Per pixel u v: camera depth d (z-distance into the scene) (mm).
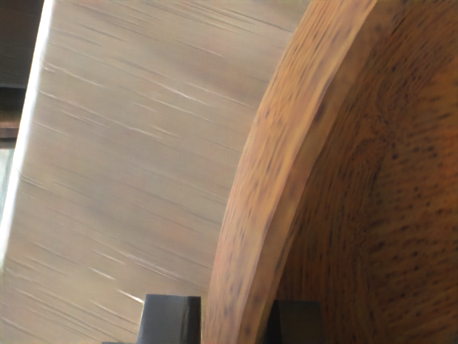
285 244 85
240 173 97
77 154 204
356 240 142
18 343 208
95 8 203
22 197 207
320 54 87
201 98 198
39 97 206
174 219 199
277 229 85
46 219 206
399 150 142
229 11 196
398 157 142
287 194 84
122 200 202
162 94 200
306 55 90
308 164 84
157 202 200
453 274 152
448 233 149
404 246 147
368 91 131
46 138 205
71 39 204
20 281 207
